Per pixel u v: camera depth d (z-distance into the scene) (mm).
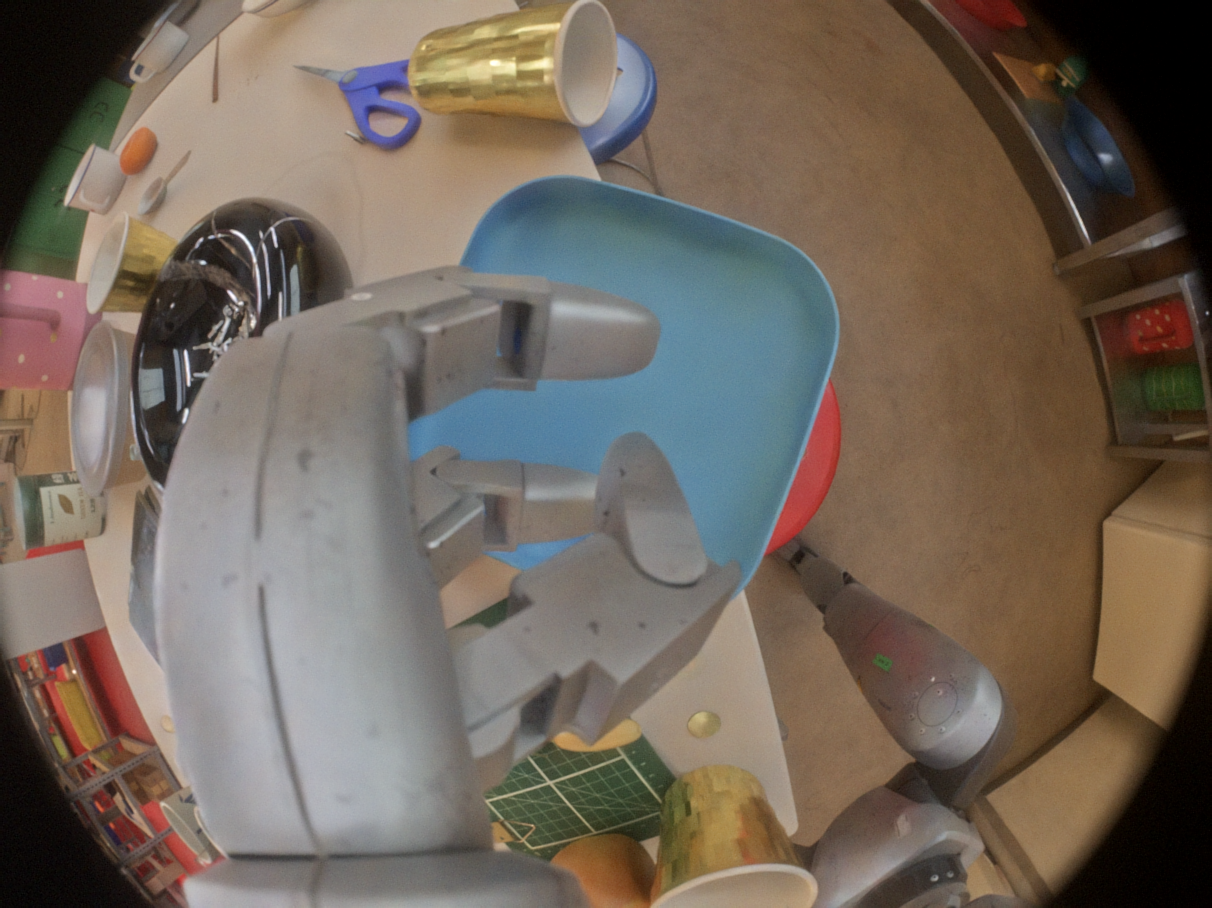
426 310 90
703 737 229
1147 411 676
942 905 132
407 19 235
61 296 227
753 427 218
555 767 240
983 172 801
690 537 92
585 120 214
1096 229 575
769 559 941
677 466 224
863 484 906
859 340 893
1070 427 805
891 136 841
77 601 1179
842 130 861
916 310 868
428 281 103
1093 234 580
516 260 230
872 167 858
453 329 92
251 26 265
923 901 151
